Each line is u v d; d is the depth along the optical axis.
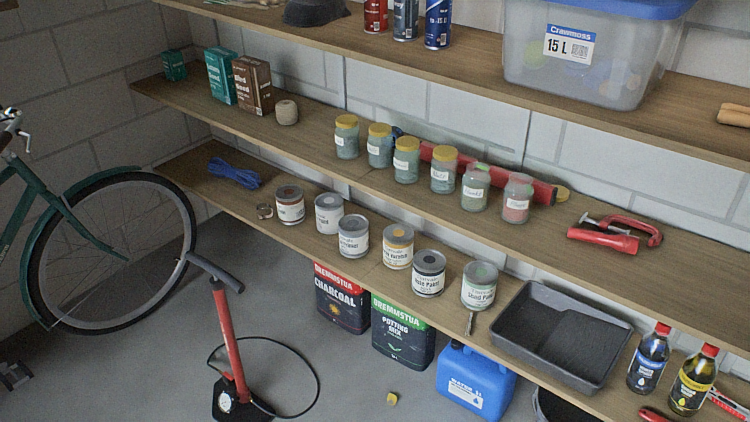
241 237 2.836
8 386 1.829
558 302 1.773
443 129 1.839
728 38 1.220
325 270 2.203
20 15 1.933
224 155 2.606
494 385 1.873
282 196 2.117
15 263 2.234
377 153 1.696
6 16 1.901
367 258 2.006
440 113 1.814
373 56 1.404
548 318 1.758
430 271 1.774
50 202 1.939
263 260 2.691
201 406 2.045
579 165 1.589
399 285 1.892
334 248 2.053
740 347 1.154
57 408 2.047
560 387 1.556
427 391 2.083
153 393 2.093
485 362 1.938
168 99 2.163
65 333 2.338
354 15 1.673
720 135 1.053
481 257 2.006
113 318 2.402
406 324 2.034
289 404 2.047
